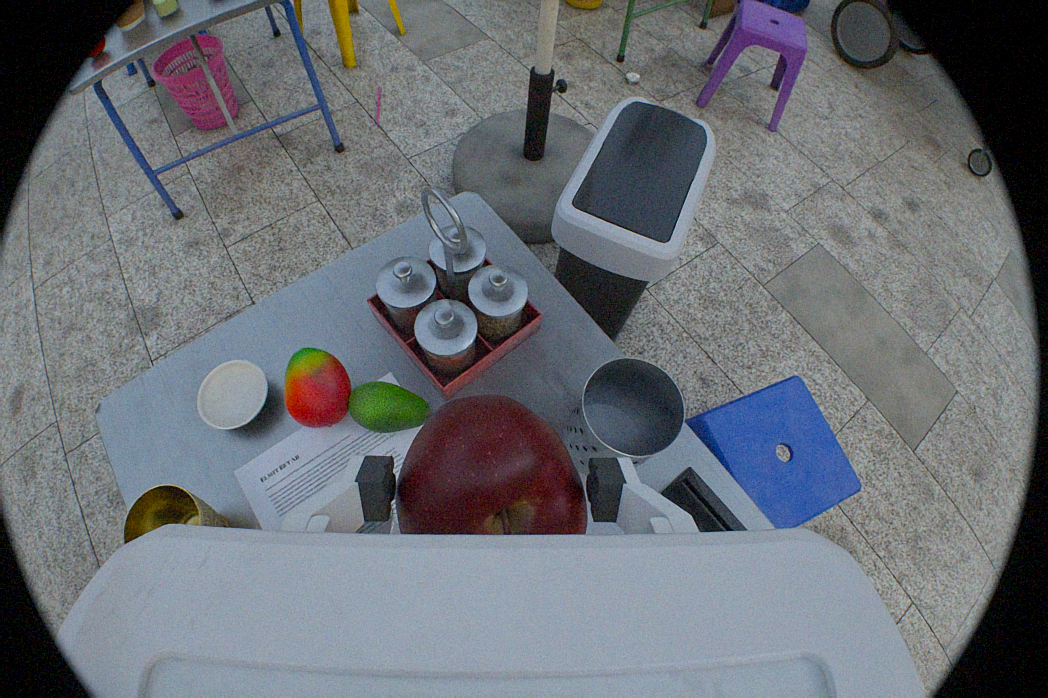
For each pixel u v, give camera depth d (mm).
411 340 538
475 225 649
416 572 108
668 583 107
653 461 527
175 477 492
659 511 141
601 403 547
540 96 1075
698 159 787
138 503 401
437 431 163
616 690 87
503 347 542
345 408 493
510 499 153
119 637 84
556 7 892
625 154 771
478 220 652
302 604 98
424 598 102
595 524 497
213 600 97
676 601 103
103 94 900
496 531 164
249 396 524
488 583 106
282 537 116
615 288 842
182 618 92
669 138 790
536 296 607
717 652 91
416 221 647
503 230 648
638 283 810
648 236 707
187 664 85
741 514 507
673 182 754
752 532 123
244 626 92
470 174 1238
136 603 93
